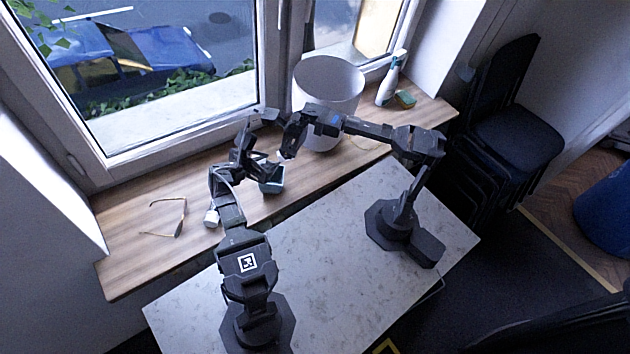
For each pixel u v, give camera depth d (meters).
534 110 1.890
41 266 0.864
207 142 1.213
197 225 1.082
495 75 1.534
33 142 0.833
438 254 1.090
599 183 2.240
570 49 1.631
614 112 1.580
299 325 0.960
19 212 0.709
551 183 2.527
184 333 0.911
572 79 1.677
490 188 1.816
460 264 2.035
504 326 1.716
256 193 1.181
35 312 0.988
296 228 1.137
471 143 1.646
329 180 1.256
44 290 0.940
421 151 0.817
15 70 0.707
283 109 1.373
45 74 0.754
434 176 2.418
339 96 1.317
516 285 2.002
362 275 1.071
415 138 0.841
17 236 0.751
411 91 1.634
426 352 1.719
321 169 1.281
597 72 1.583
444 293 1.915
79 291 1.041
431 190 2.339
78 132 0.890
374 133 0.845
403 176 1.332
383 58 1.556
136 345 1.574
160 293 1.390
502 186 1.611
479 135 1.645
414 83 1.674
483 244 2.138
